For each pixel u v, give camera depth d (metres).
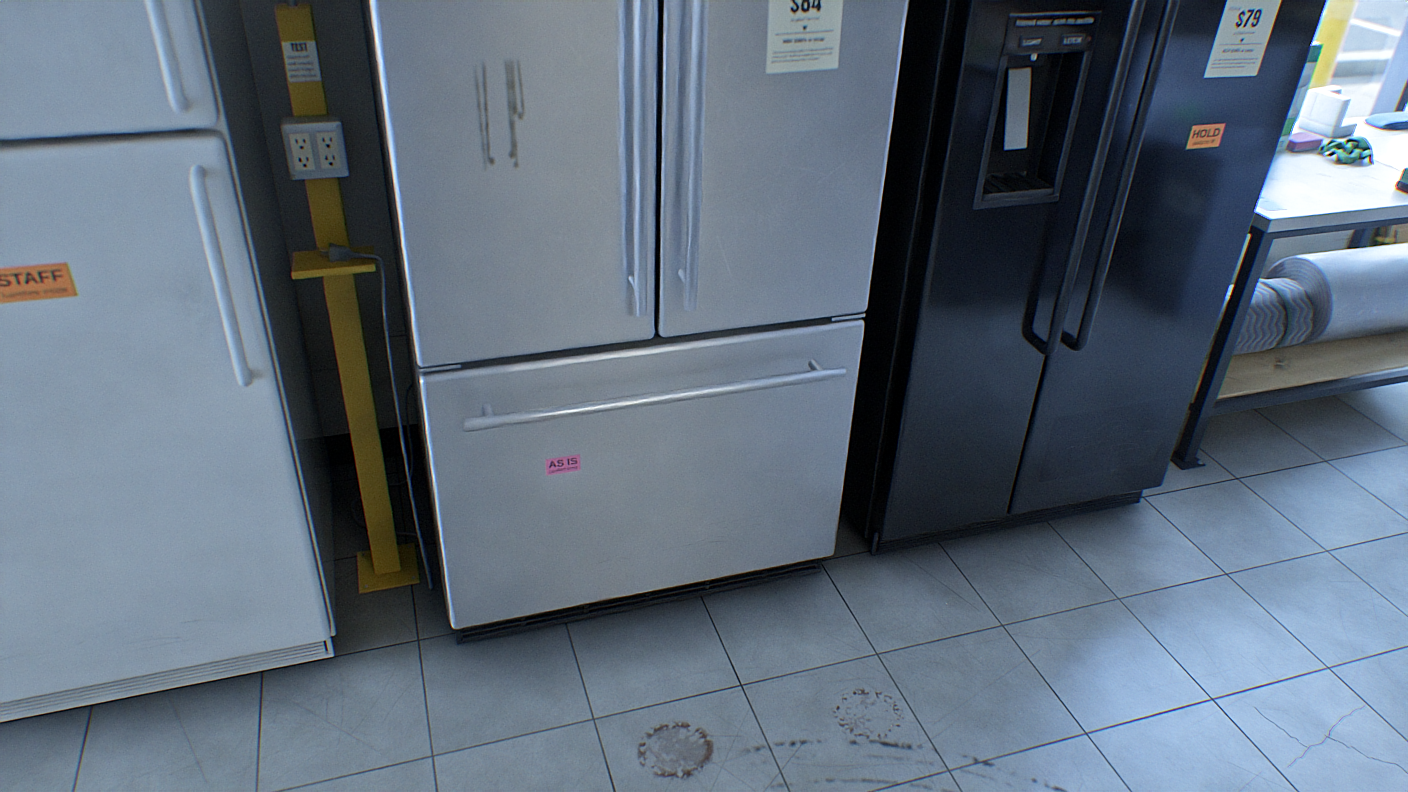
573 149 1.746
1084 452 2.594
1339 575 2.649
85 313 1.679
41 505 1.827
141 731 2.095
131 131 1.568
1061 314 2.239
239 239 1.697
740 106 1.800
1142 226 2.262
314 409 2.545
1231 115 2.178
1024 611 2.492
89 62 1.497
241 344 1.739
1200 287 2.417
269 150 2.392
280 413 1.886
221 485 1.917
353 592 2.456
